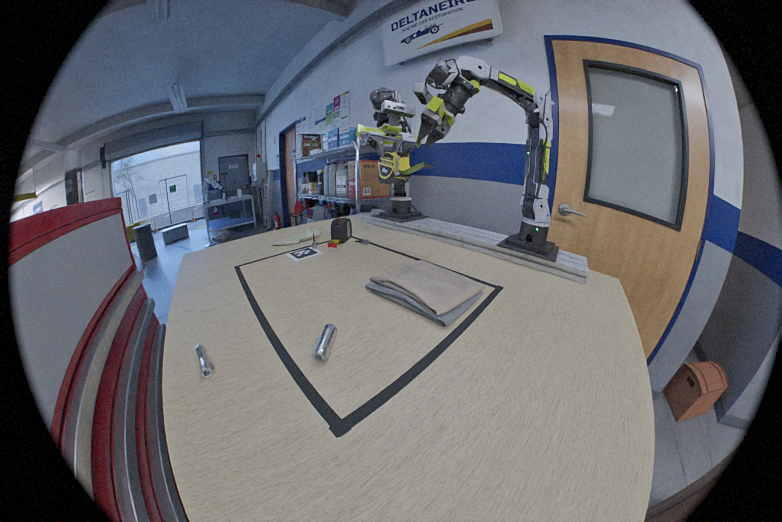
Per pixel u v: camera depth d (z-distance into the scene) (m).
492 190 1.232
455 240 0.745
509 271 0.550
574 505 0.064
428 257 0.633
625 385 0.170
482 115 1.109
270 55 2.260
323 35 1.871
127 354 0.164
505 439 0.159
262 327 0.316
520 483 0.109
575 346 0.270
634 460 0.069
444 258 0.629
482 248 0.676
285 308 0.374
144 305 0.300
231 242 0.755
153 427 0.130
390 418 0.194
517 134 1.009
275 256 0.617
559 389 0.204
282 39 1.900
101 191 1.885
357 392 0.225
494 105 1.033
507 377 0.238
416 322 0.356
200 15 0.663
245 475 0.103
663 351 0.566
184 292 0.379
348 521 0.086
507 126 1.032
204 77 2.094
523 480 0.111
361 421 0.189
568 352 0.261
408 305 0.385
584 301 0.392
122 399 0.094
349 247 0.703
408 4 0.979
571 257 0.552
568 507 0.065
